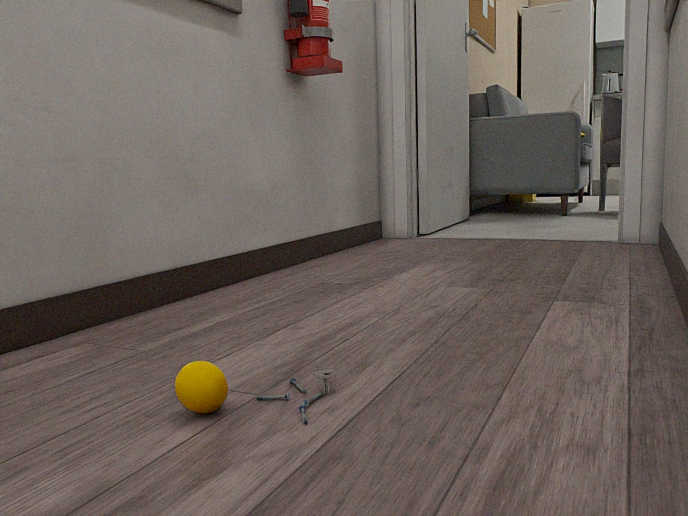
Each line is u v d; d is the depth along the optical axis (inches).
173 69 55.15
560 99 211.60
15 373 36.47
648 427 26.19
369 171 97.35
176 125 55.75
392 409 29.09
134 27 50.69
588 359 35.55
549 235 98.69
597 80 228.43
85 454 25.39
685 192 49.36
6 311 40.73
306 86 77.70
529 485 21.77
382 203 101.90
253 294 58.13
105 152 48.32
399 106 97.84
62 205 44.81
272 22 69.94
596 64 228.10
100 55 47.56
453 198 119.96
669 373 32.76
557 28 208.80
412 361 36.26
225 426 27.76
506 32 197.37
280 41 71.65
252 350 39.62
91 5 46.62
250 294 58.18
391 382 32.79
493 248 85.22
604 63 226.56
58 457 25.20
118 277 49.97
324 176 83.07
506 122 135.71
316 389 32.11
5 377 35.78
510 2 202.01
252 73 66.60
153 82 52.90
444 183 113.38
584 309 47.78
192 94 57.64
